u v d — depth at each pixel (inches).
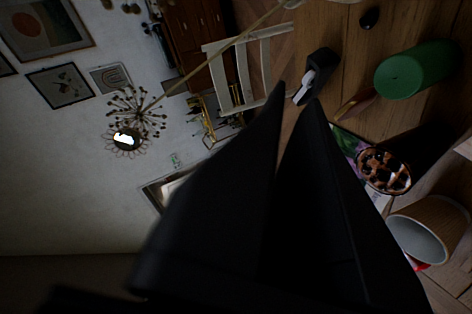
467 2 10.33
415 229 16.23
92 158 101.00
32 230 102.77
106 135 99.39
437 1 11.27
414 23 12.57
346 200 2.14
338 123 21.73
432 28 11.92
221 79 37.45
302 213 2.62
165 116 12.55
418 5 12.05
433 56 10.51
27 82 78.54
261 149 2.09
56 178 97.53
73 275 108.99
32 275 100.37
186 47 82.08
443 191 15.10
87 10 77.51
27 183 92.99
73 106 88.41
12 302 88.49
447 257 12.63
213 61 34.80
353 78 17.91
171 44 80.73
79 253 120.35
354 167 22.00
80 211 109.76
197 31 81.39
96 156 101.45
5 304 86.91
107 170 106.89
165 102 105.39
